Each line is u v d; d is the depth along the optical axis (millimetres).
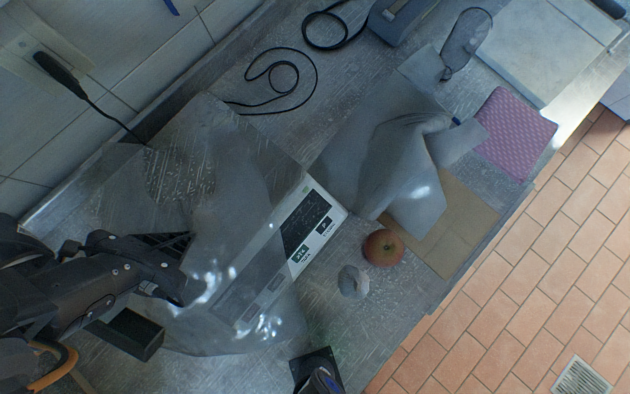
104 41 436
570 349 1355
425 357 1345
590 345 1359
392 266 515
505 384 1326
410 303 549
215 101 510
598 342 1361
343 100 626
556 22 642
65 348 202
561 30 639
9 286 194
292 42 652
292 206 513
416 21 622
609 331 1371
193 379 523
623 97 1492
